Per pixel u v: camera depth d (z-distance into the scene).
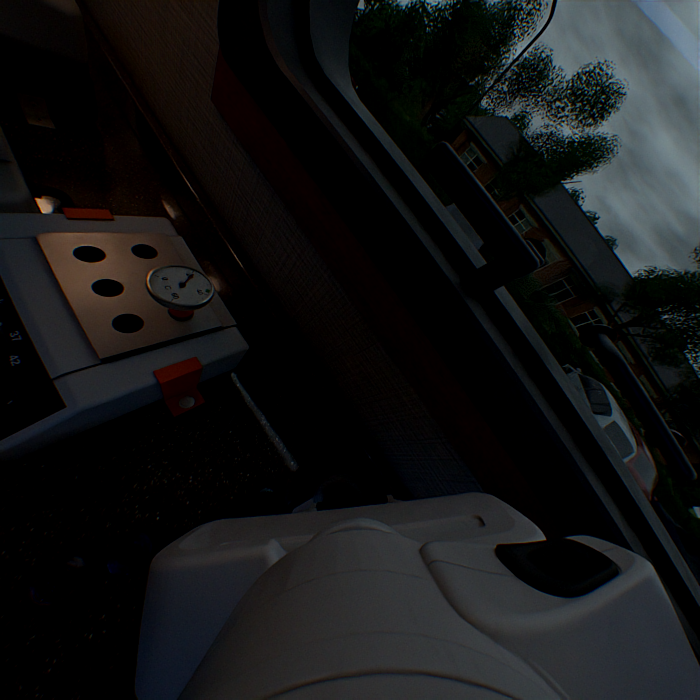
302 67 0.183
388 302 0.193
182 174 0.306
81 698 0.123
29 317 0.141
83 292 0.160
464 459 0.207
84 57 0.249
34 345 0.138
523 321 0.190
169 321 0.187
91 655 0.134
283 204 0.232
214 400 0.257
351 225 0.182
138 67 0.307
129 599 0.156
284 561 0.061
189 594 0.078
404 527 0.117
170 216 0.326
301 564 0.055
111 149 0.314
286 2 0.163
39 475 0.159
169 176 0.329
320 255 0.227
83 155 0.286
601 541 0.064
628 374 0.143
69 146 0.279
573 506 0.156
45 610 0.132
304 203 0.207
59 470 0.166
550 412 0.160
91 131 0.307
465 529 0.110
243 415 0.268
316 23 0.177
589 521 0.153
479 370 0.163
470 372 0.168
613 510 0.153
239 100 0.207
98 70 0.357
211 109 0.244
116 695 0.131
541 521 0.181
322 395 0.293
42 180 0.244
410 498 0.289
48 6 0.203
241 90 0.201
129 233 0.198
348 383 0.281
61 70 0.248
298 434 0.297
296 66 0.177
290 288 0.279
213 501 0.215
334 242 0.203
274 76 0.171
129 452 0.196
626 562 0.053
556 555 0.060
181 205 0.339
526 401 0.150
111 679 0.133
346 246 0.197
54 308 0.150
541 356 0.172
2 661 0.114
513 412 0.159
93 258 0.186
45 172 0.249
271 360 0.322
